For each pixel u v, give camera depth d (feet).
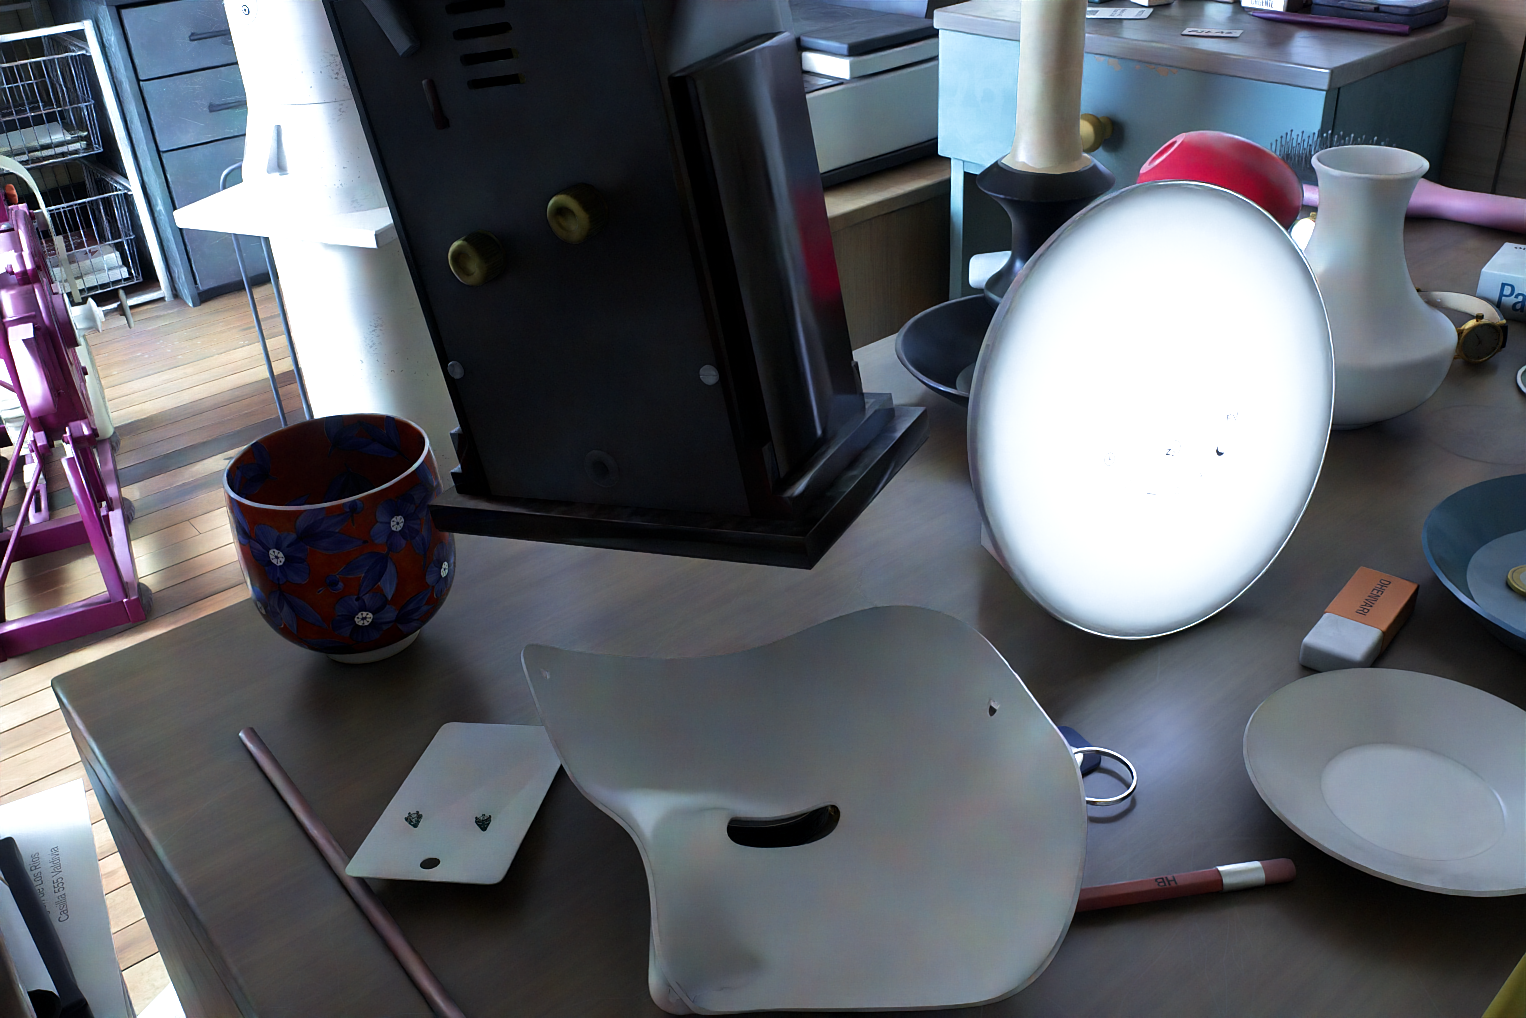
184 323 9.479
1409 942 1.268
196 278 9.643
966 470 2.095
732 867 1.295
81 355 7.054
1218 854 1.377
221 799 1.532
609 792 1.365
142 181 9.548
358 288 3.173
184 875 1.432
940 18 4.263
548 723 1.382
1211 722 1.553
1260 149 2.509
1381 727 1.490
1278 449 1.717
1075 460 1.577
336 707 1.667
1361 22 3.668
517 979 1.288
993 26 4.111
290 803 1.500
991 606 1.776
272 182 3.049
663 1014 1.244
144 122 9.081
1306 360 1.710
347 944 1.337
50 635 5.948
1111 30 3.860
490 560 1.944
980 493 1.526
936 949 1.218
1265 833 1.398
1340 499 1.960
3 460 7.586
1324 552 1.843
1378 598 1.678
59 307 5.786
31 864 2.705
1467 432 2.111
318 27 2.908
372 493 1.579
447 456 3.460
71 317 5.797
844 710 1.454
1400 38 3.579
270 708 1.673
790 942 1.262
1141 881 1.320
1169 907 1.320
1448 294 2.483
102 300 9.973
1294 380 1.707
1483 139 3.903
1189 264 1.598
